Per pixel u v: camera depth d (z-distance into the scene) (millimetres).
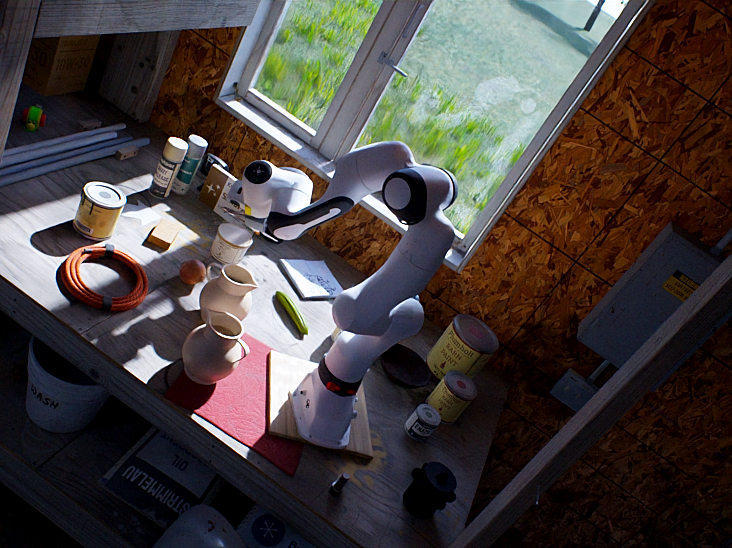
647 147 2012
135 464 1923
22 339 2181
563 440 1308
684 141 1973
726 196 1989
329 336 2087
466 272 2355
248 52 2418
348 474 1688
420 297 2452
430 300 2442
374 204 2391
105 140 2284
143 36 2375
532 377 2417
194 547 1521
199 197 2301
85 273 1765
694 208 2030
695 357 2193
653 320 2078
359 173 1555
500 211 2230
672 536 2460
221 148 2504
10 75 1468
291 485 1573
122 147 2276
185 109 2495
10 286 1625
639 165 2038
